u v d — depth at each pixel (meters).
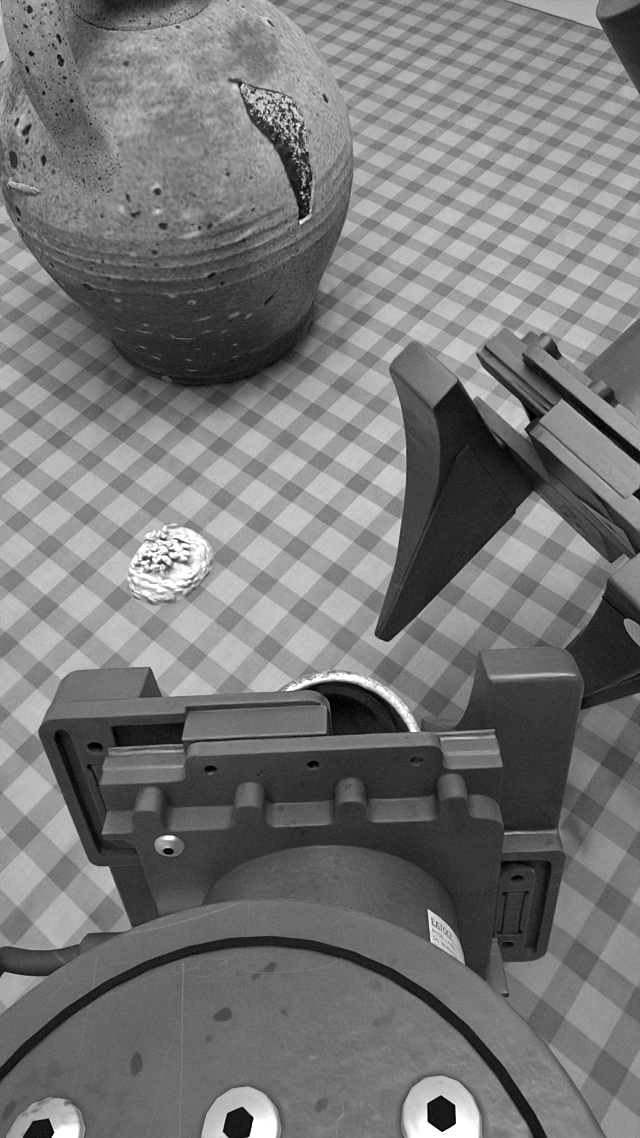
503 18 0.680
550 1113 0.056
